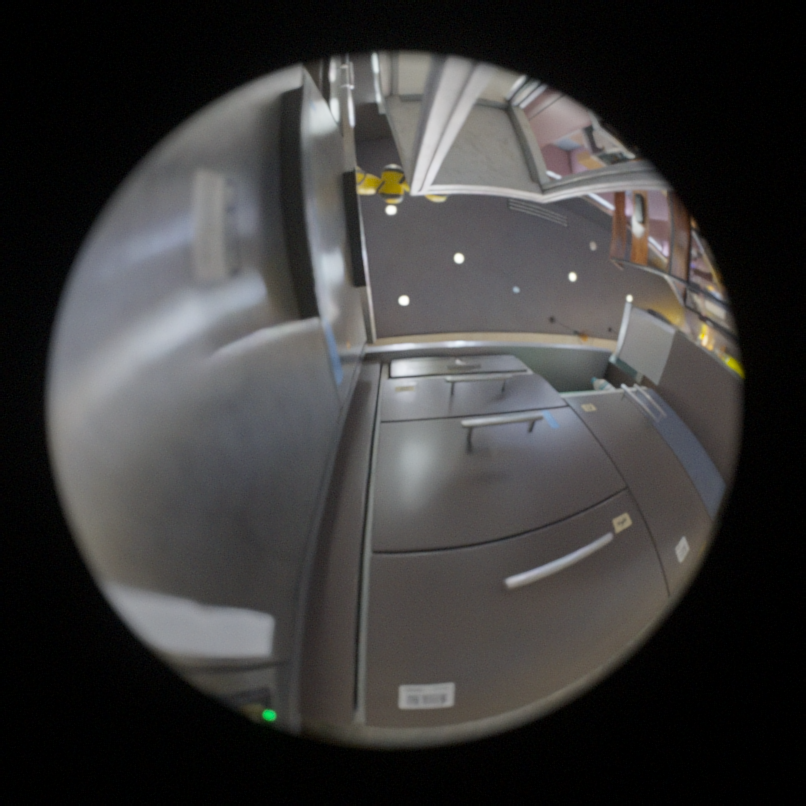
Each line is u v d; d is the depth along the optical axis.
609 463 0.244
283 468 0.142
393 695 0.055
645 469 0.196
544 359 0.654
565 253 1.561
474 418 0.397
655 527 0.103
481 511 0.243
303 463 0.176
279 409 0.146
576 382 0.705
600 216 0.926
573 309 1.967
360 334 0.487
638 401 0.303
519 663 0.063
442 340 3.055
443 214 1.525
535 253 1.649
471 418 0.398
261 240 0.104
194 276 0.058
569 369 0.671
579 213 1.153
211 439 0.077
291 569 0.117
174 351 0.055
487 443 0.341
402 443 0.362
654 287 1.309
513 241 1.613
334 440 0.267
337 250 0.294
